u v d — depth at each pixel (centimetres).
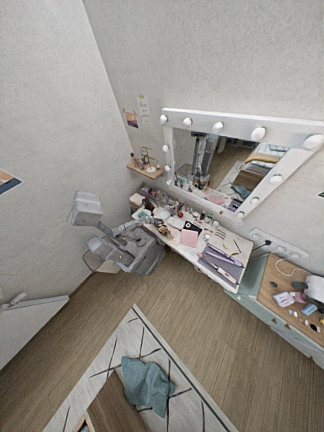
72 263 121.5
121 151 103.5
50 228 88.0
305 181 48.0
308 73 31.5
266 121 40.1
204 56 41.1
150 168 99.5
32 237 81.5
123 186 125.6
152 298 137.1
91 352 115.1
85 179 90.8
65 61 56.6
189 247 96.1
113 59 61.9
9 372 111.8
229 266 84.8
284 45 30.9
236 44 35.3
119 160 106.3
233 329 116.1
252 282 88.4
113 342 117.6
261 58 34.4
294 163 43.2
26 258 85.0
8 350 99.8
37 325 112.1
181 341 114.2
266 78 36.3
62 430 90.8
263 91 38.4
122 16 47.3
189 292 137.5
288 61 32.1
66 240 103.3
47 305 109.8
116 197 125.3
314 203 51.4
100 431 70.4
